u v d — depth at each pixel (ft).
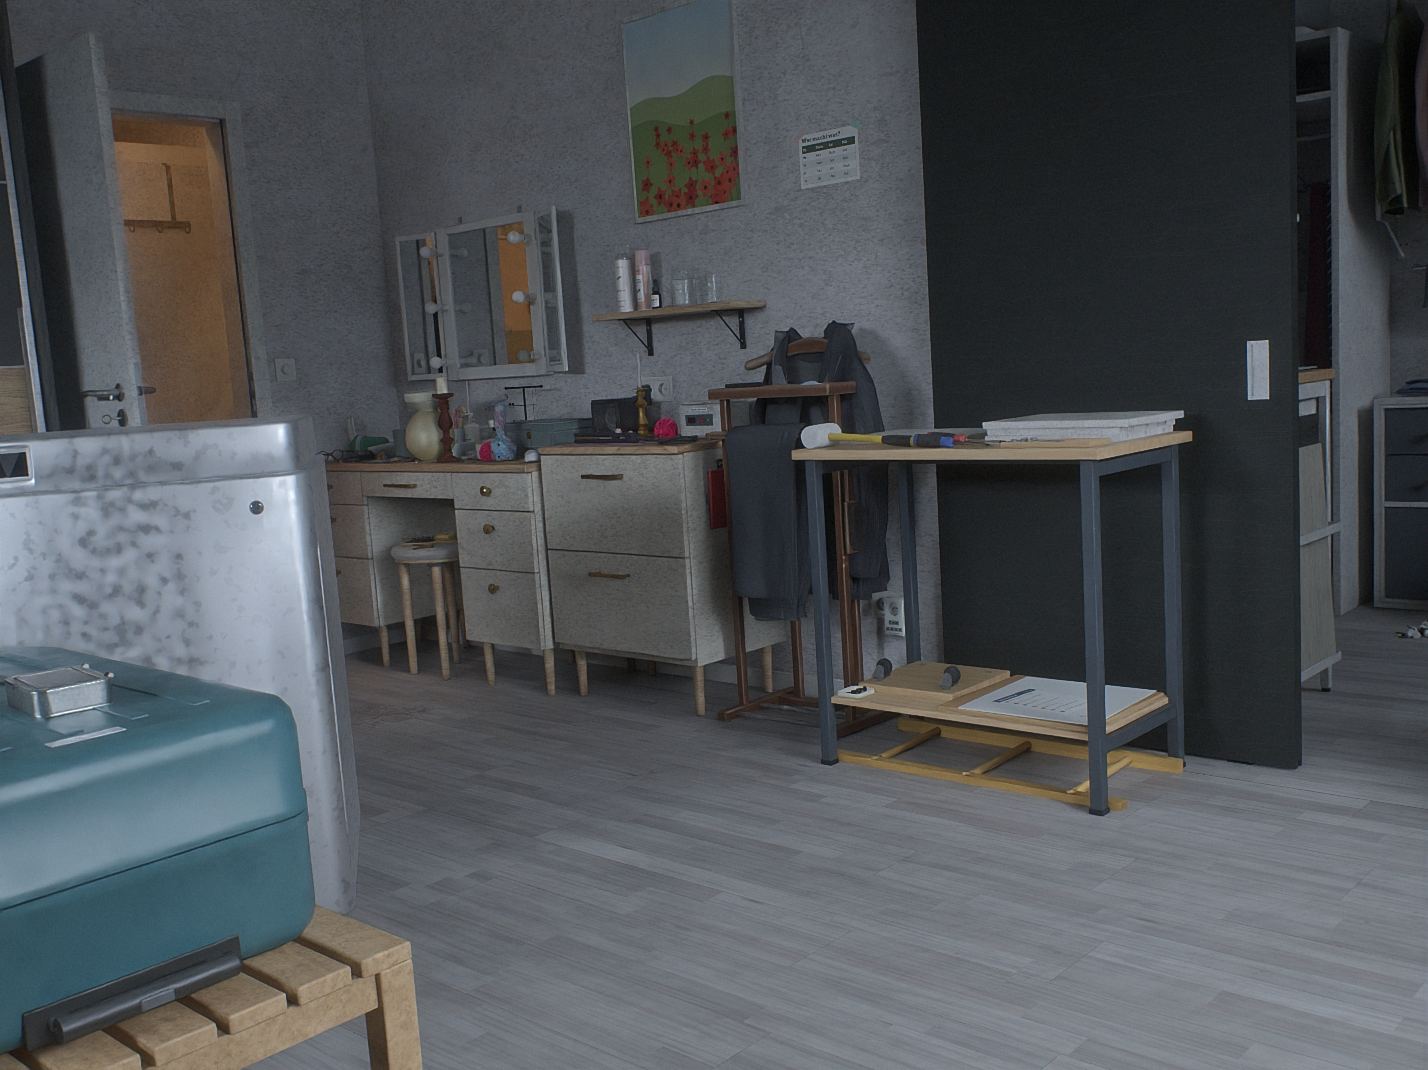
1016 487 11.819
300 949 4.750
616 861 9.594
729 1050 6.864
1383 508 16.115
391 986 4.710
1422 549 15.917
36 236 13.375
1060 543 11.613
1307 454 12.166
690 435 13.721
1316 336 16.035
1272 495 10.369
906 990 7.383
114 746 4.278
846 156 12.781
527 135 15.656
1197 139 10.370
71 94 12.468
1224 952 7.588
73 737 4.320
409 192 17.254
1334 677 13.290
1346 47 15.438
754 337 13.835
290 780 4.704
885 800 10.521
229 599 8.143
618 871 9.401
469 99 16.240
